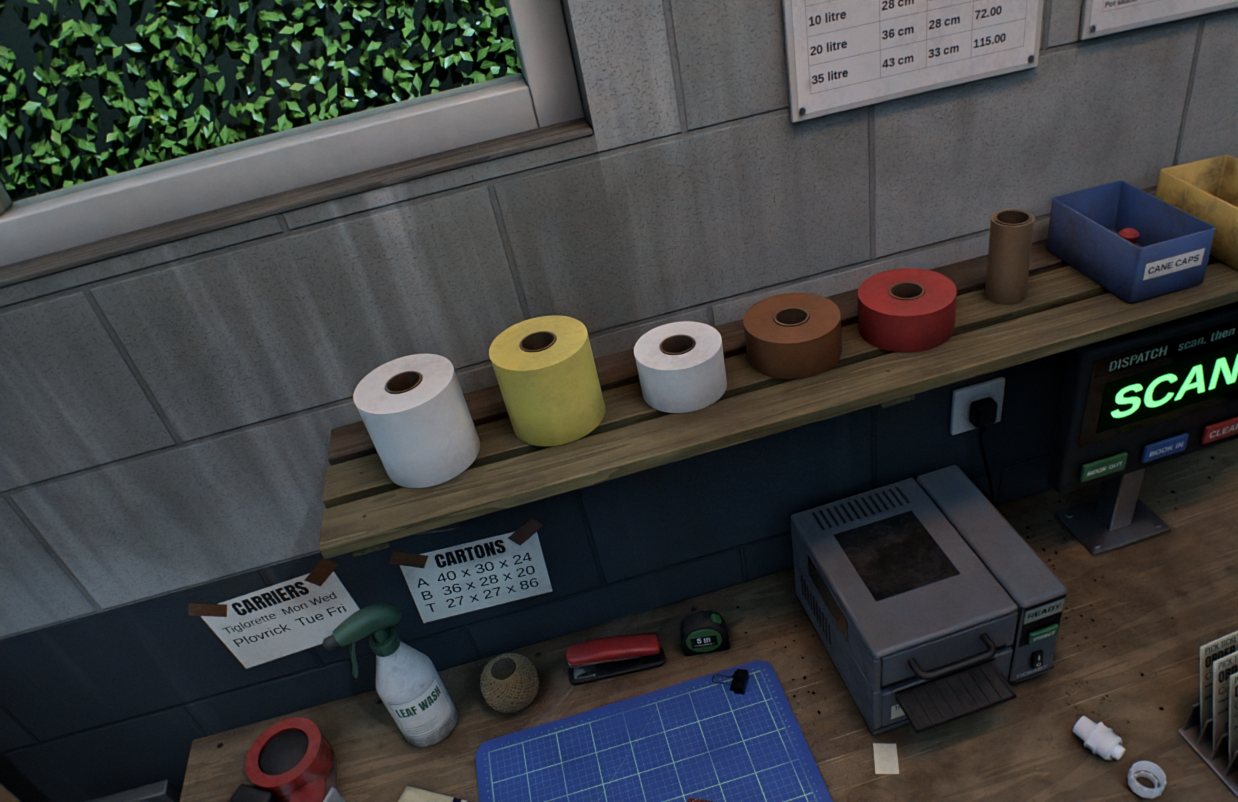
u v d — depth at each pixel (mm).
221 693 1257
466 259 964
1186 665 1120
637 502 1231
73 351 915
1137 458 1177
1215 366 1106
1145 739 1049
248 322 945
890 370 948
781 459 1248
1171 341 1060
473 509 882
